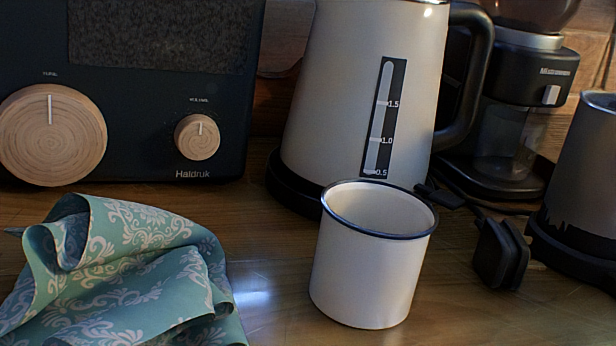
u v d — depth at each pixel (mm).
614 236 502
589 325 462
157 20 488
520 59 601
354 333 407
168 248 422
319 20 525
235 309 387
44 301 343
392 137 525
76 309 354
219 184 583
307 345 387
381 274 392
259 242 497
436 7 505
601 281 512
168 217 411
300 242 508
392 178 540
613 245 505
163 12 487
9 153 478
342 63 512
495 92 624
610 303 497
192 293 322
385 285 396
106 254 365
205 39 508
